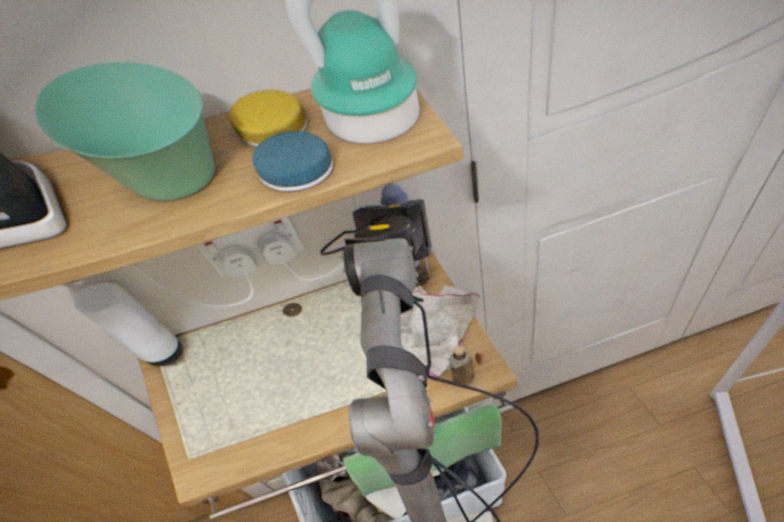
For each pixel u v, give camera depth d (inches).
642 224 53.14
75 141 25.51
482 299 53.77
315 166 25.91
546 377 75.52
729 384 72.50
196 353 42.03
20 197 25.10
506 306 56.63
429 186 39.61
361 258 24.45
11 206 25.01
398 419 20.94
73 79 25.77
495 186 42.07
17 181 25.48
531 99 37.00
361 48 24.62
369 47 24.68
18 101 27.95
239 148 28.27
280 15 28.06
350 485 66.42
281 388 40.02
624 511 70.33
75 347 41.00
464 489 65.52
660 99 40.88
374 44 24.74
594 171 44.57
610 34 35.31
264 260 38.42
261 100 28.22
